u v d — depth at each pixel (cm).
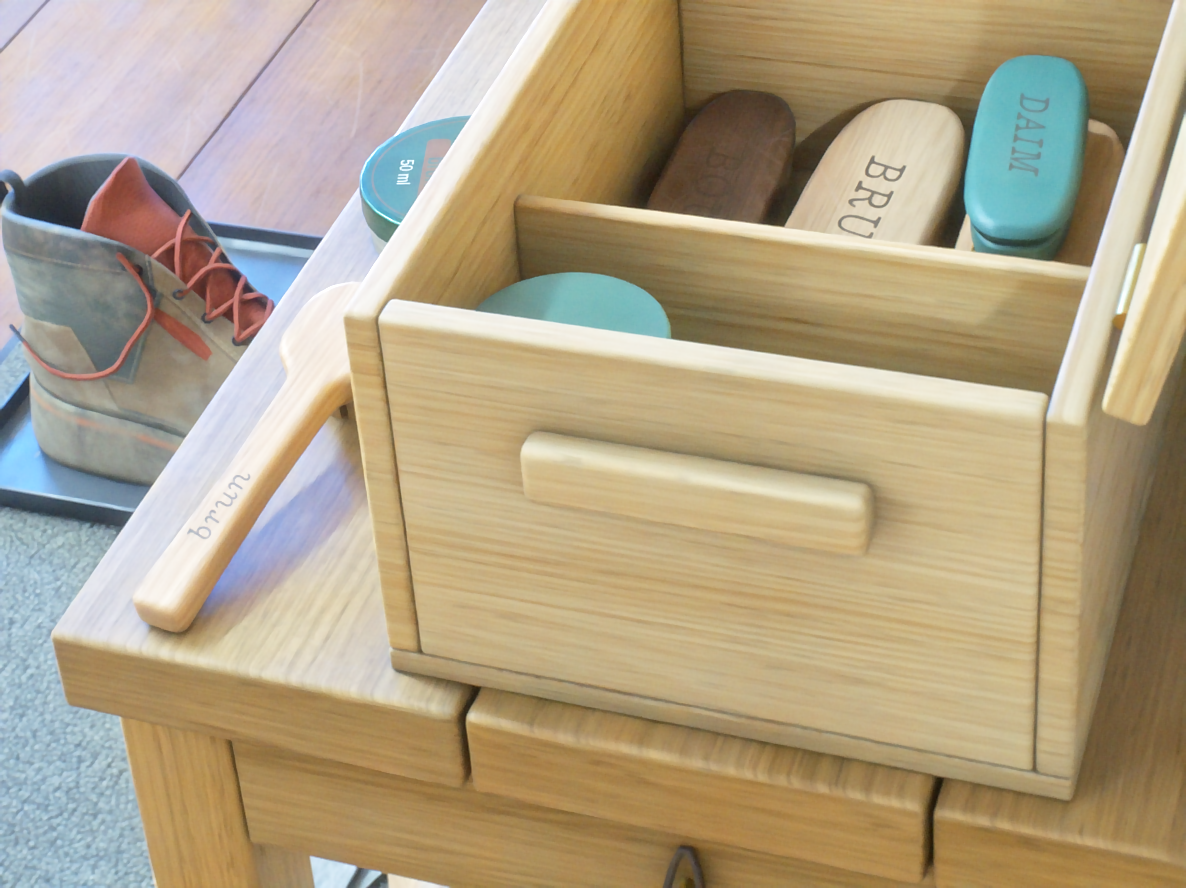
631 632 74.2
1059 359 76.5
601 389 69.9
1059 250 81.7
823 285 78.0
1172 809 71.3
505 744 76.6
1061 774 71.3
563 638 75.3
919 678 71.3
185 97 196.1
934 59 91.6
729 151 91.0
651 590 73.1
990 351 77.2
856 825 73.4
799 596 71.3
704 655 73.7
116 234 150.8
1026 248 80.7
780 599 71.6
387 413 73.2
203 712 80.6
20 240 152.2
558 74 83.0
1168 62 77.7
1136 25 88.2
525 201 80.5
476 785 78.1
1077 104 85.4
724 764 74.2
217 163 188.4
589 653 75.2
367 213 94.6
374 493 74.9
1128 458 74.5
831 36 92.5
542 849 80.2
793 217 86.9
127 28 205.2
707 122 92.6
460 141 78.0
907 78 92.4
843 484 68.2
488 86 104.4
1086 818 71.4
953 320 77.1
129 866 134.6
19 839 136.8
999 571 68.4
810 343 79.3
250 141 190.3
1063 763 71.1
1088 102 86.0
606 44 87.2
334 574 82.2
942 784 73.0
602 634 74.6
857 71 92.9
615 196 90.1
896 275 76.9
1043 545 67.5
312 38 201.2
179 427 155.1
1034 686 70.1
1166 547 79.5
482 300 79.1
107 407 156.7
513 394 71.1
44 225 150.8
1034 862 71.7
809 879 76.8
